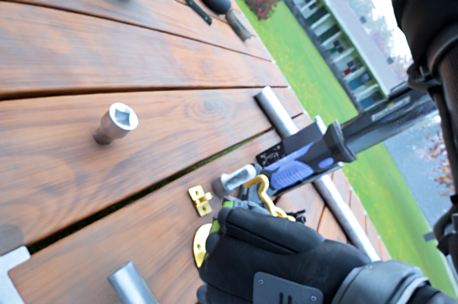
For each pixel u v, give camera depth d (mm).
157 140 346
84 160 252
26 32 262
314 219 639
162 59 454
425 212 49326
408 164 49624
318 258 138
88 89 301
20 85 232
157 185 1042
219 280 168
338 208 746
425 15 128
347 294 116
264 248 157
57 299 179
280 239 151
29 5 282
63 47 295
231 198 209
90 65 316
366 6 47787
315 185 753
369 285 111
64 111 259
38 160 217
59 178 224
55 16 306
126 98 339
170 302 249
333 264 133
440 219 122
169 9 586
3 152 196
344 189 1051
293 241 148
